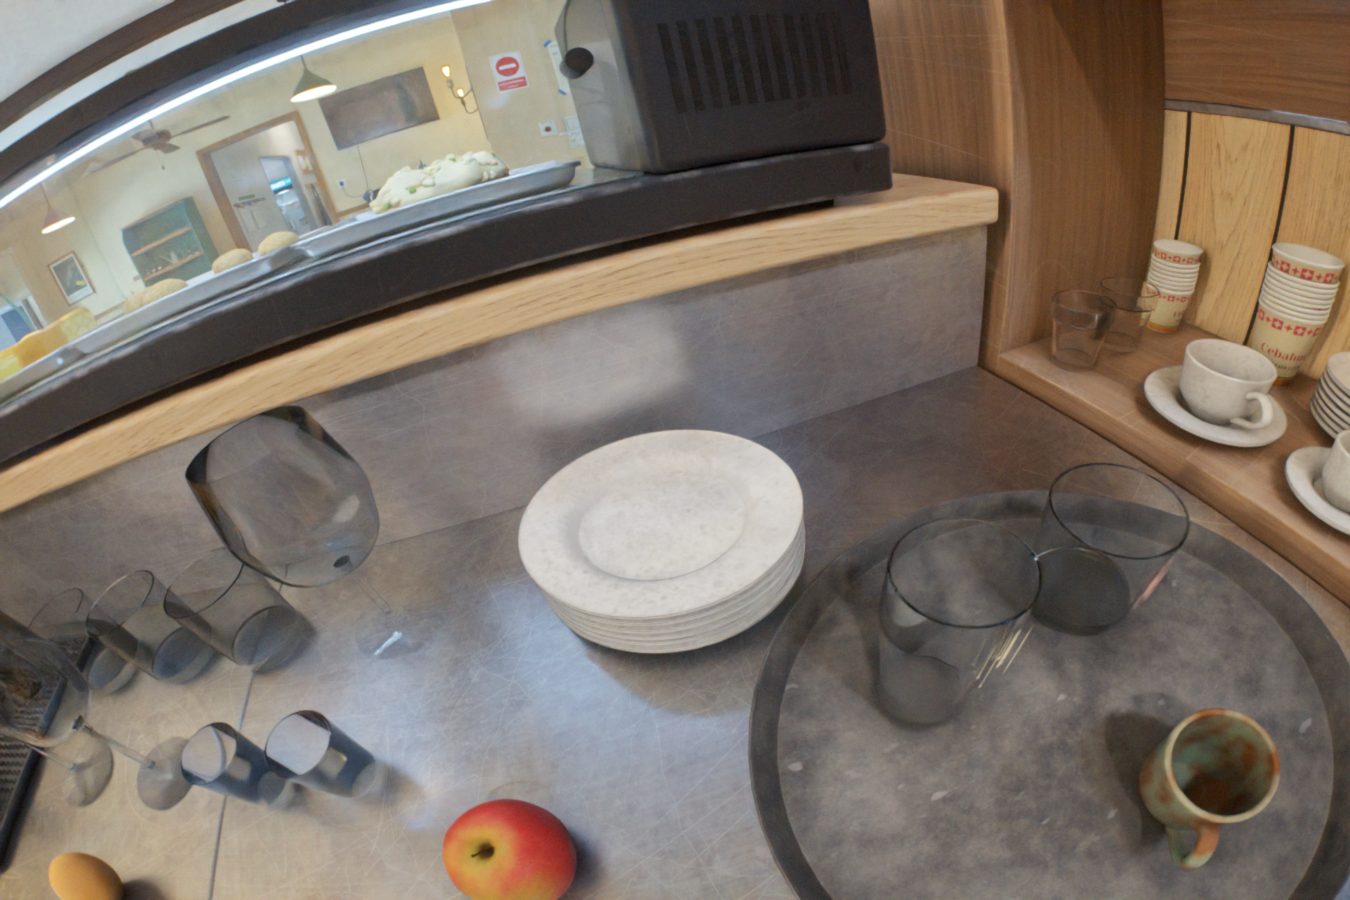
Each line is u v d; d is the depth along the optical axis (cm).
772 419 50.3
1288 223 33.4
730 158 35.4
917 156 52.0
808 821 20.4
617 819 22.3
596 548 35.0
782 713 26.2
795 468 45.7
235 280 34.2
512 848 17.2
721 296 42.2
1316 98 24.5
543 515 37.0
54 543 34.6
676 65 30.7
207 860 18.6
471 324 36.1
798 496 33.9
